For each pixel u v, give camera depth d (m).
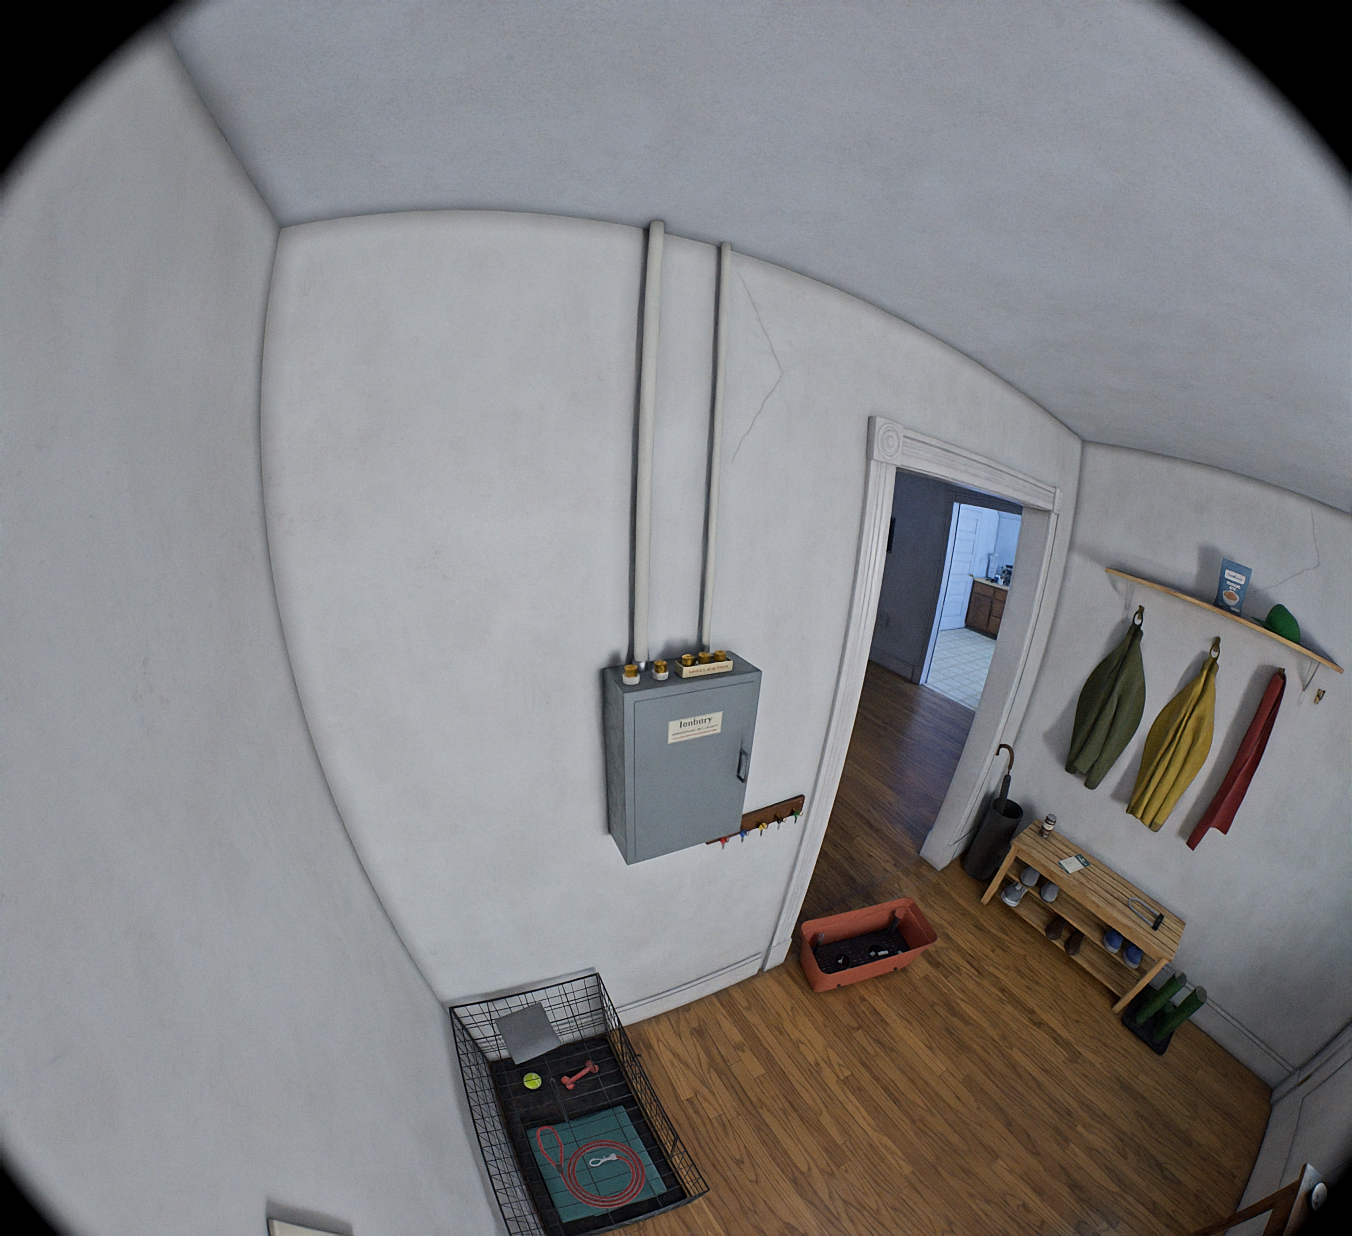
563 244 0.579
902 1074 1.262
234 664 0.445
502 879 1.026
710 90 0.249
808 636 1.151
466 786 0.898
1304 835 0.637
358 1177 0.260
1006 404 1.196
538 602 0.829
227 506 0.419
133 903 0.170
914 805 2.910
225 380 0.351
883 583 5.124
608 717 0.949
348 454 0.584
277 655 0.597
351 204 0.365
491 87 0.211
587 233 0.584
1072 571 1.767
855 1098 1.200
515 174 0.406
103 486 0.172
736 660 1.003
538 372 0.668
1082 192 0.227
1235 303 0.207
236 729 0.431
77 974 0.081
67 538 0.137
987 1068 1.190
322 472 0.574
